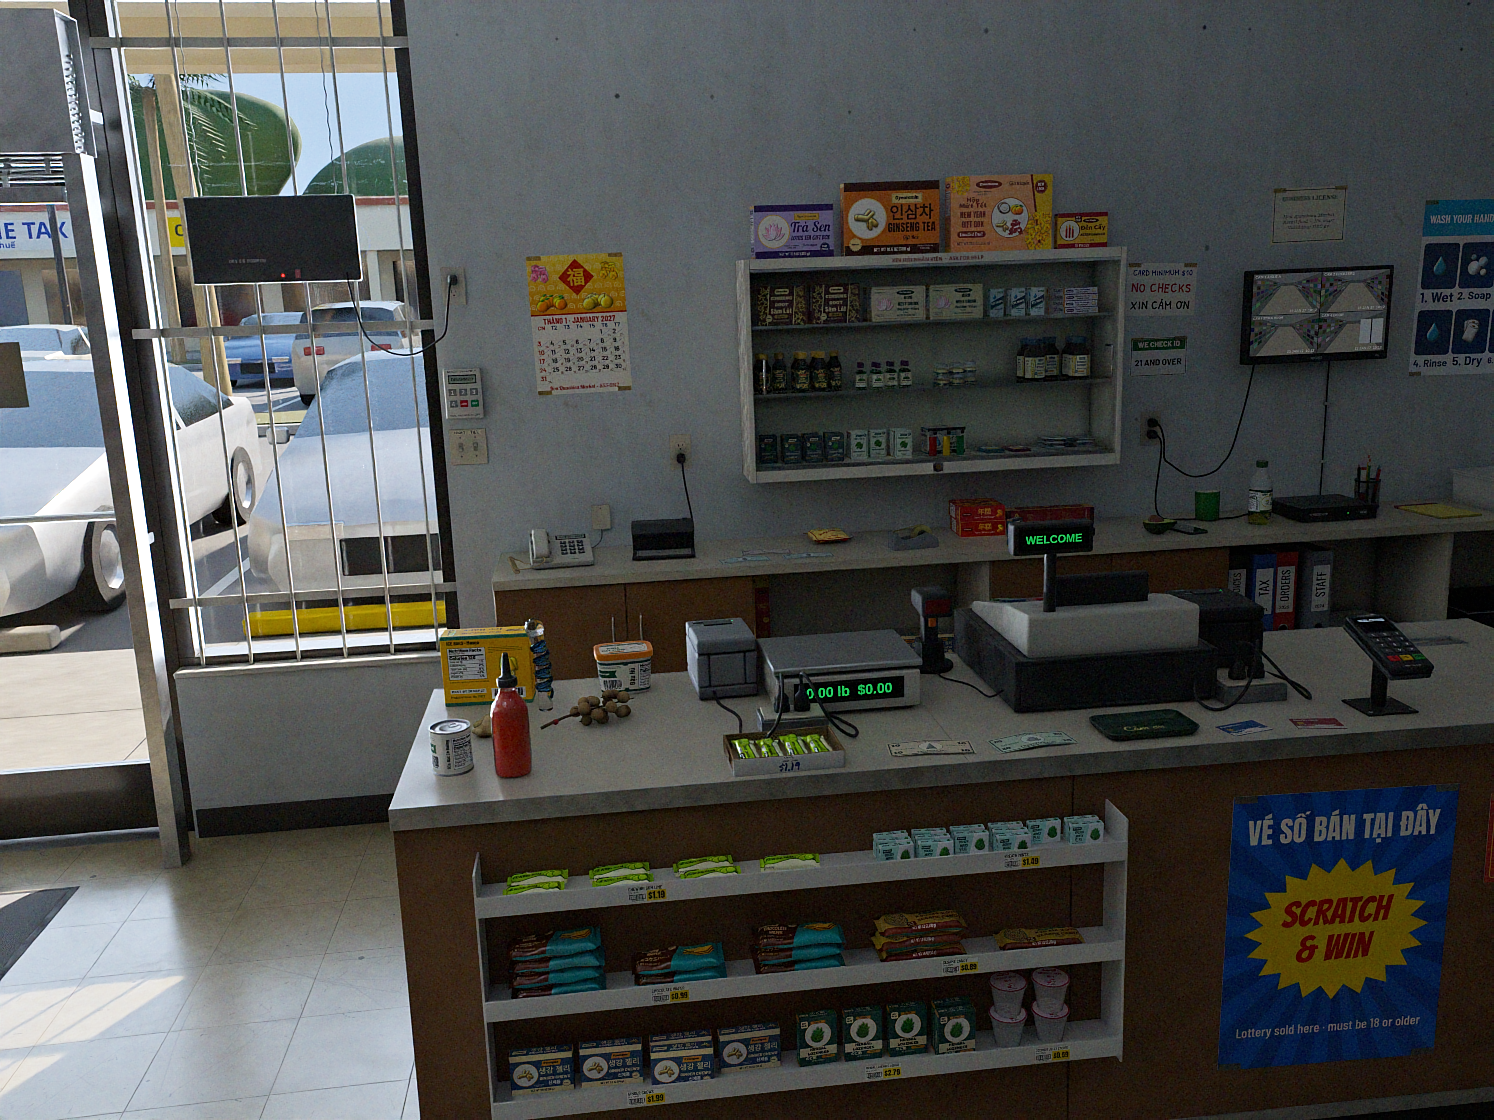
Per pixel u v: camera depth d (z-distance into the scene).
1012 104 4.055
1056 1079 2.429
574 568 3.877
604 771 2.261
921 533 3.978
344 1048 3.023
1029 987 2.381
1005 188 3.978
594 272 3.999
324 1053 3.007
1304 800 2.369
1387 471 4.479
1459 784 2.403
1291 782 2.360
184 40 3.761
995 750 2.298
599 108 3.902
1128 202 4.167
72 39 3.598
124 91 3.758
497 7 3.808
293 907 3.719
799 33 3.930
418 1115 2.770
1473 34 4.195
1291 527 4.115
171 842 3.986
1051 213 4.018
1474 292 4.379
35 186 3.540
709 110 3.943
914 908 2.317
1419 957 2.471
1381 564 4.498
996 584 3.960
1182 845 2.359
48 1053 3.057
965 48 4.001
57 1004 3.265
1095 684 2.483
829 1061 2.301
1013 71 4.034
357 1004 3.205
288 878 3.904
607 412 4.096
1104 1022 2.394
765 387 3.878
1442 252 4.335
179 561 4.085
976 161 4.078
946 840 2.217
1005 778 2.260
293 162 3.855
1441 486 4.516
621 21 3.859
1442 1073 2.535
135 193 3.875
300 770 4.214
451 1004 2.242
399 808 2.132
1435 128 4.244
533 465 4.102
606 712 2.531
